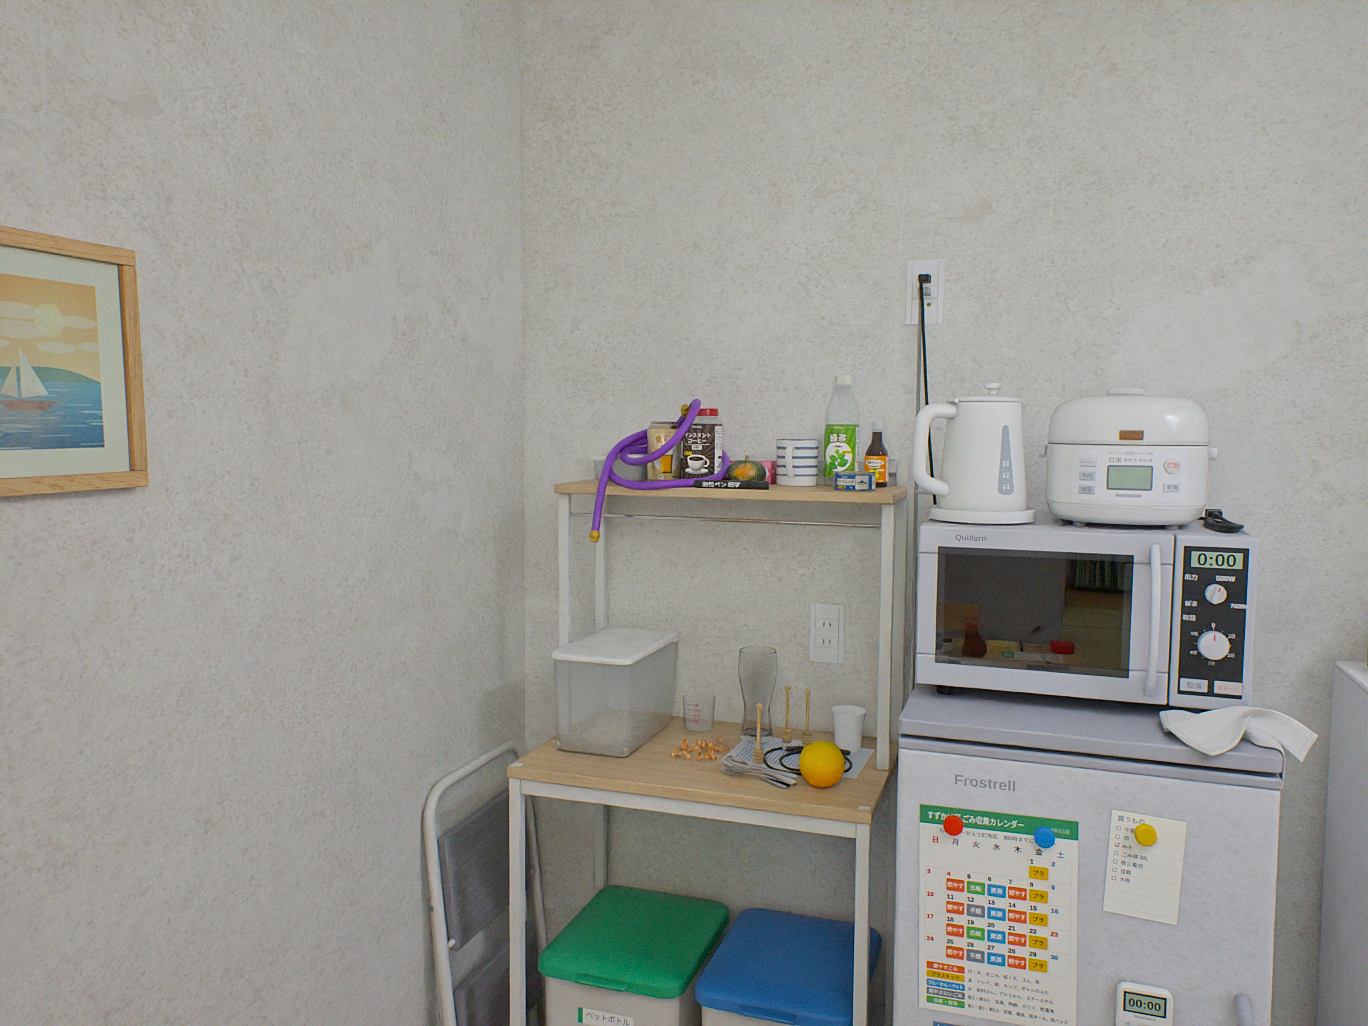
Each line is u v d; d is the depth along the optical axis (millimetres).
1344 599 1861
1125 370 1942
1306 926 1922
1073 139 1940
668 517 2030
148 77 1360
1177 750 1408
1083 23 1920
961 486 1622
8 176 1186
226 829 1532
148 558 1382
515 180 2270
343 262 1734
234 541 1524
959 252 2018
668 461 2078
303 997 1709
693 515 2231
